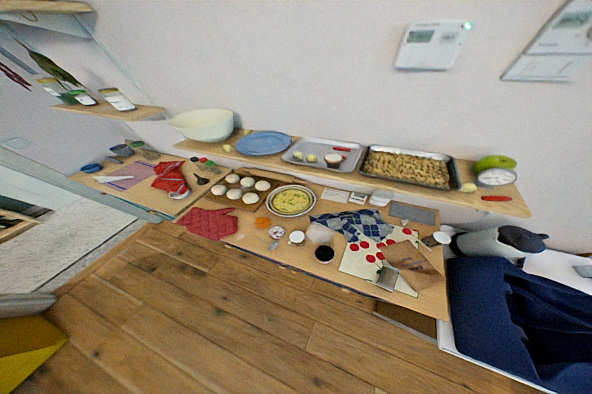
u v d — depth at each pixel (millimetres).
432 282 514
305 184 905
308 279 1290
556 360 440
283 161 534
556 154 418
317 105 516
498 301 442
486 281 480
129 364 989
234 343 1040
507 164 398
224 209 779
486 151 468
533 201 557
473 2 271
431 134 477
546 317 498
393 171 465
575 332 435
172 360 995
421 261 587
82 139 1086
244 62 476
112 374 963
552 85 321
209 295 1234
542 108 353
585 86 308
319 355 989
